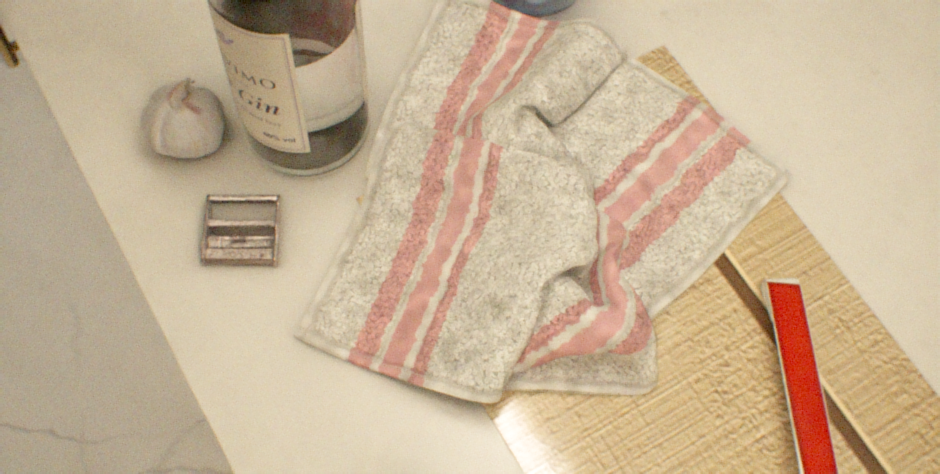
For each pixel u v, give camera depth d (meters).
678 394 0.717
